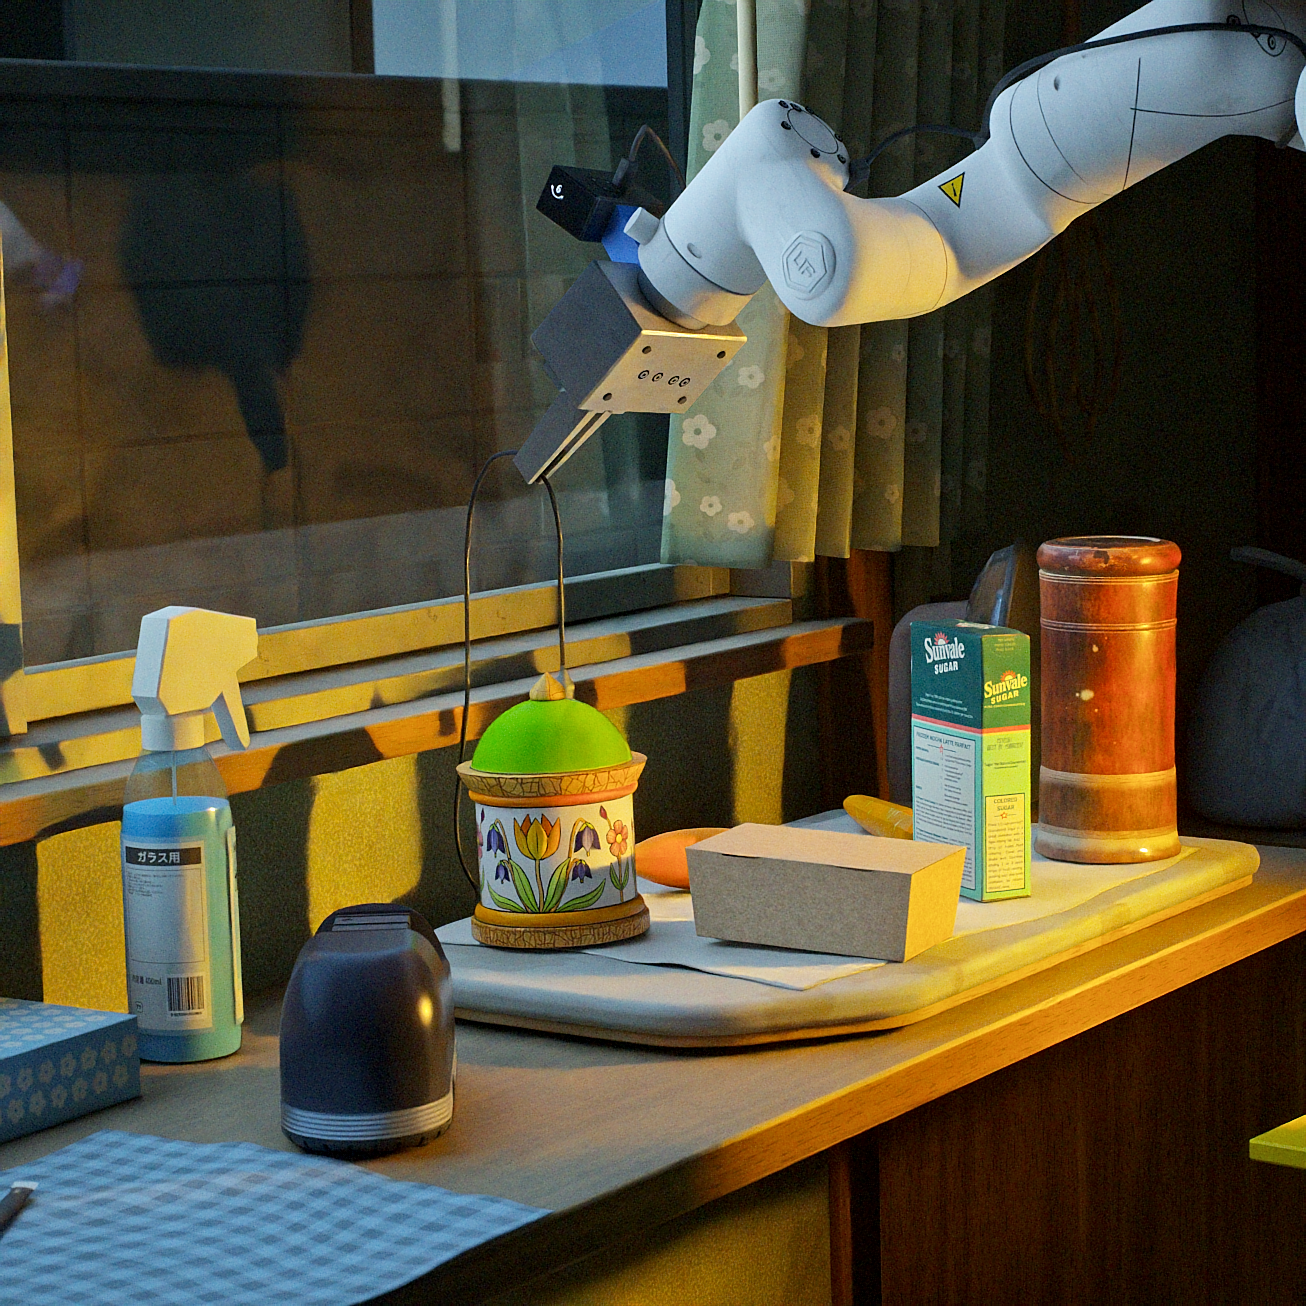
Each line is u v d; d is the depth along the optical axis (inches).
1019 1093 102.04
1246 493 130.27
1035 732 98.64
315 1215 62.25
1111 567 86.99
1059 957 80.91
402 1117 65.89
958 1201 103.79
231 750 79.19
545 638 93.93
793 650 99.34
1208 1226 98.80
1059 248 111.56
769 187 77.28
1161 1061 99.05
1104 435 119.90
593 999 74.45
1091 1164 100.86
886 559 106.55
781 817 102.91
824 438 100.10
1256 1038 97.15
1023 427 114.77
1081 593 87.40
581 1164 65.29
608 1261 96.23
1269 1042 96.92
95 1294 57.89
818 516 100.50
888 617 106.83
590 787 78.77
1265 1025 96.93
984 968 77.49
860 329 101.07
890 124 99.62
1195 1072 98.44
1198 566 126.96
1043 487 116.20
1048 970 81.38
